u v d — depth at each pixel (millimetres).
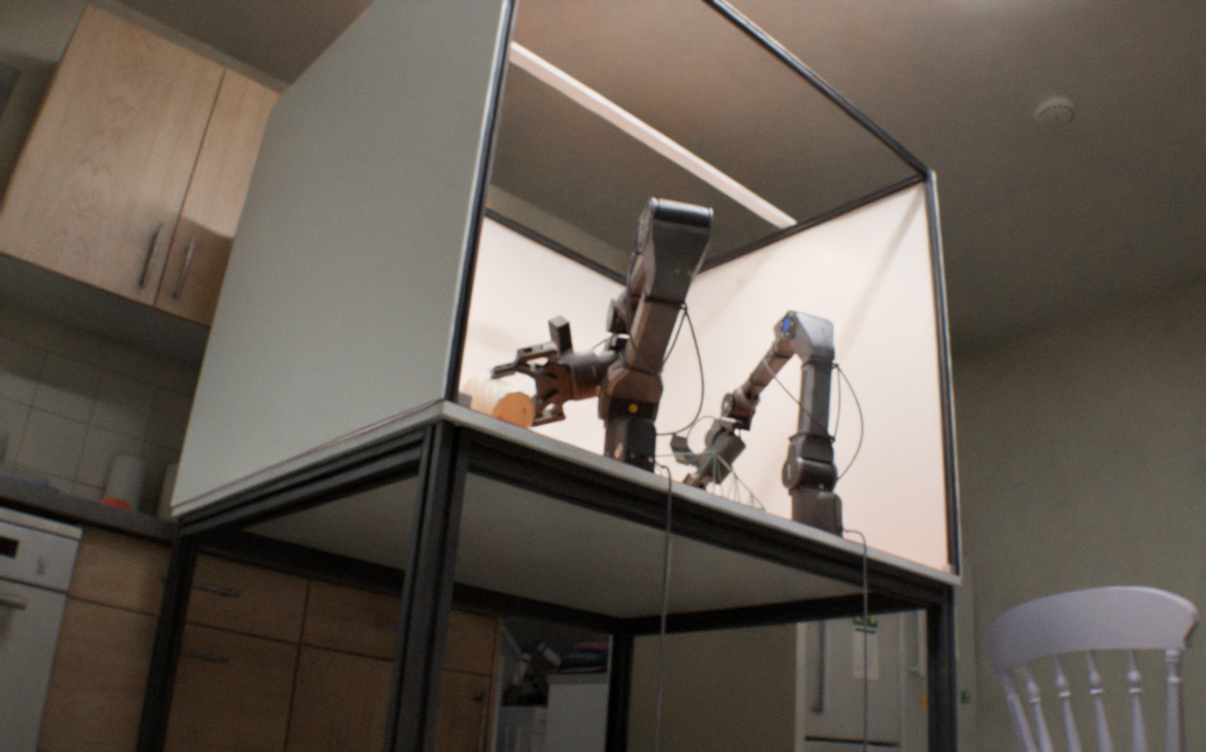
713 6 1759
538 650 5958
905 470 2017
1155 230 3404
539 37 2757
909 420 2049
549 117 3103
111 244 2186
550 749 3646
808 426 1704
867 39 2661
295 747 1932
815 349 1741
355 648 2086
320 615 2052
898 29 2611
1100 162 3068
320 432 1343
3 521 1624
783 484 1704
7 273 2102
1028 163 3117
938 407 2005
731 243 3752
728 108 2999
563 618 2292
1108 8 2438
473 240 1219
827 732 3024
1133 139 2937
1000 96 2825
